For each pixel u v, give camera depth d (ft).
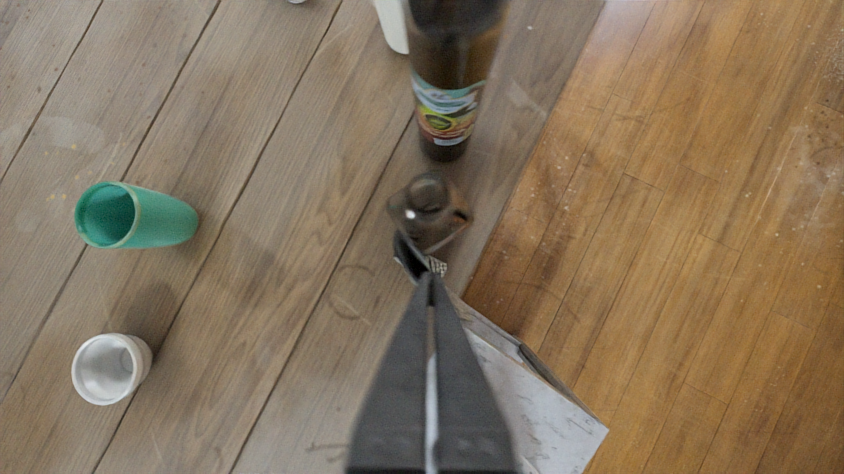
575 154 3.946
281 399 1.335
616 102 3.964
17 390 1.405
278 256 1.381
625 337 3.752
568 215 3.896
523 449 1.868
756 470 3.566
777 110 3.843
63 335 1.412
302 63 1.441
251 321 1.367
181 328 1.383
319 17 1.453
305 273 1.368
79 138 1.479
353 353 1.331
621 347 3.746
